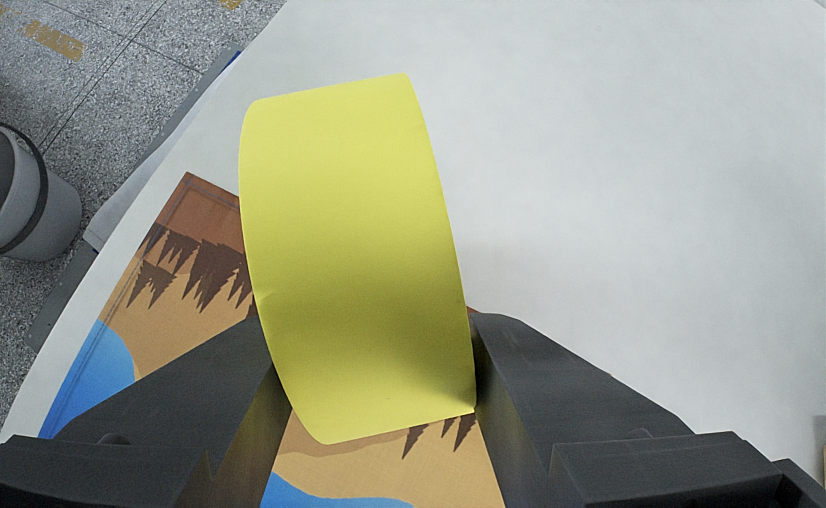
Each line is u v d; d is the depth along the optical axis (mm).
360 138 107
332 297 99
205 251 223
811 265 227
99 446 59
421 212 101
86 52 1103
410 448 200
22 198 772
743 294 222
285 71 253
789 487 64
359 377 106
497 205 233
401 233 100
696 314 219
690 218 233
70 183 999
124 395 84
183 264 221
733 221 233
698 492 56
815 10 281
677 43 265
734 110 253
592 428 81
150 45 1107
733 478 58
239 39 1112
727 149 245
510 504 88
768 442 202
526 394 93
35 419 198
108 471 54
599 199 235
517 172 238
